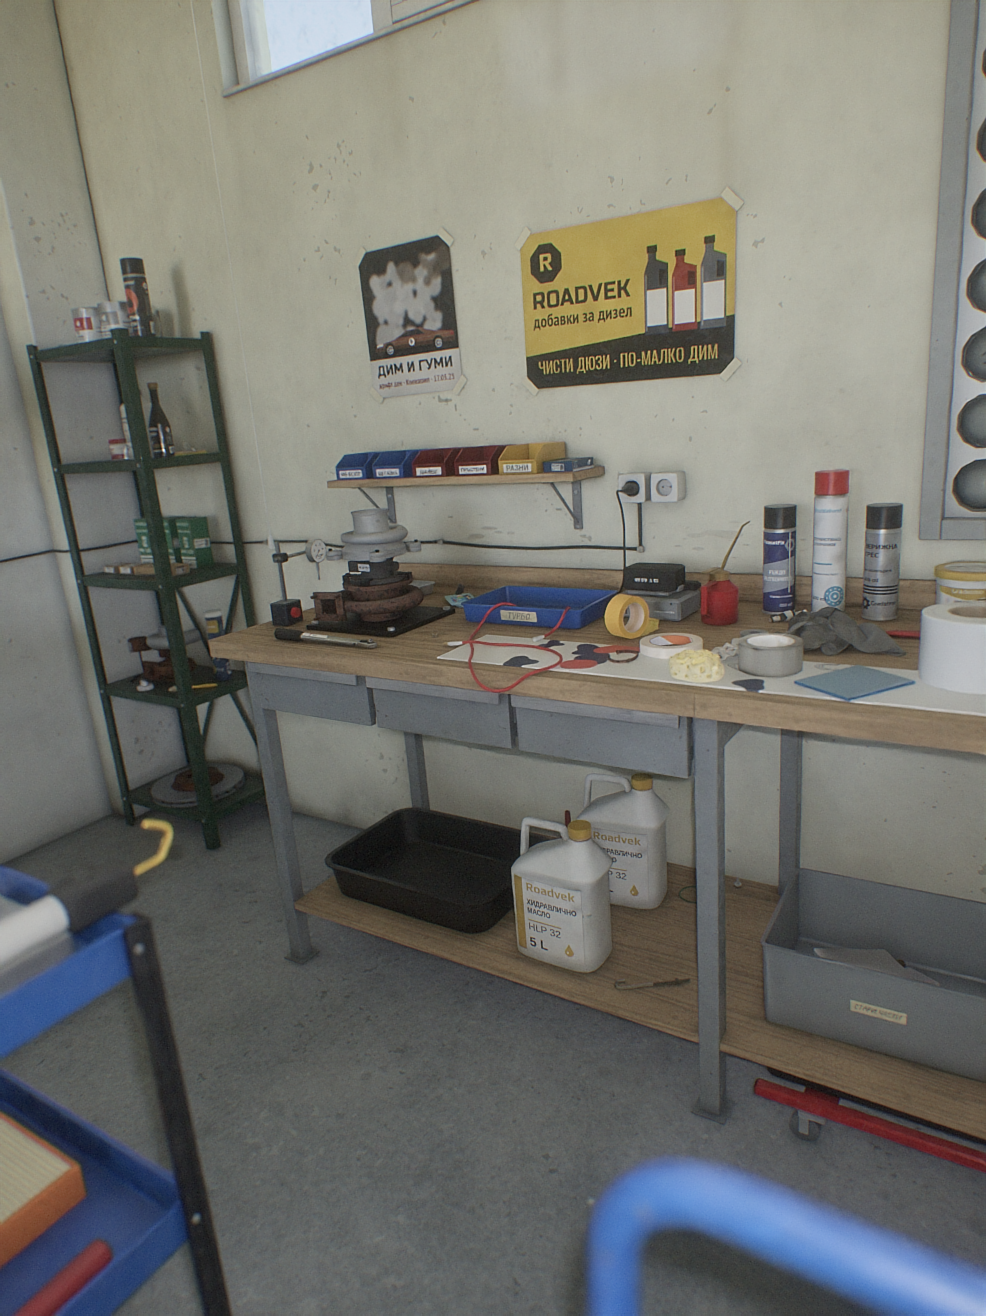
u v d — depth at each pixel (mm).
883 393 1743
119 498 2988
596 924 1801
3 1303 892
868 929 1793
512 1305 1331
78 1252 941
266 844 2875
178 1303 1376
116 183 2739
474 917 1965
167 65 2501
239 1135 1693
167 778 3114
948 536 1739
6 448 2784
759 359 1852
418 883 2217
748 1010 1676
